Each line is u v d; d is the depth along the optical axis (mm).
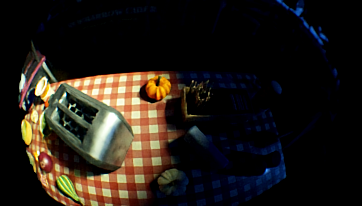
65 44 1441
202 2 3437
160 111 480
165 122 462
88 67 1616
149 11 1469
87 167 335
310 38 2167
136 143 412
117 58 1752
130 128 369
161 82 481
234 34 2516
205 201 343
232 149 444
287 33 2147
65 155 328
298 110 1509
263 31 2519
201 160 414
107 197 301
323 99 939
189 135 370
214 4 3525
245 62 2122
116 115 275
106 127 254
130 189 334
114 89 495
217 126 481
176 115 481
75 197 240
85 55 1724
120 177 347
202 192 359
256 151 449
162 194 343
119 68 1674
